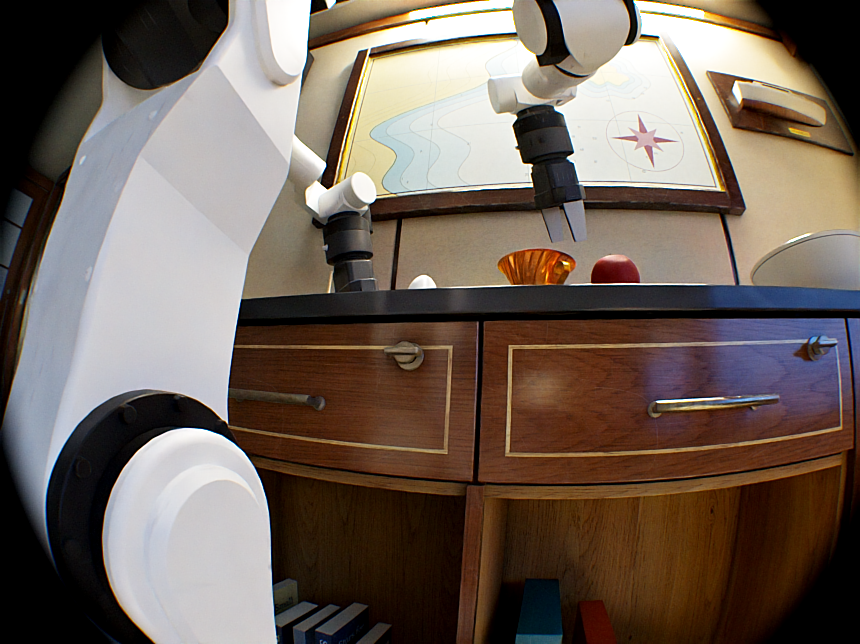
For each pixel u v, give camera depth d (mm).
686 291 384
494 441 407
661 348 388
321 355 480
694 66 859
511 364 423
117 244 137
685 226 761
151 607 99
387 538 747
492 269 841
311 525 789
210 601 124
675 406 331
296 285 952
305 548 778
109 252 132
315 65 1216
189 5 152
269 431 471
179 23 160
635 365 391
